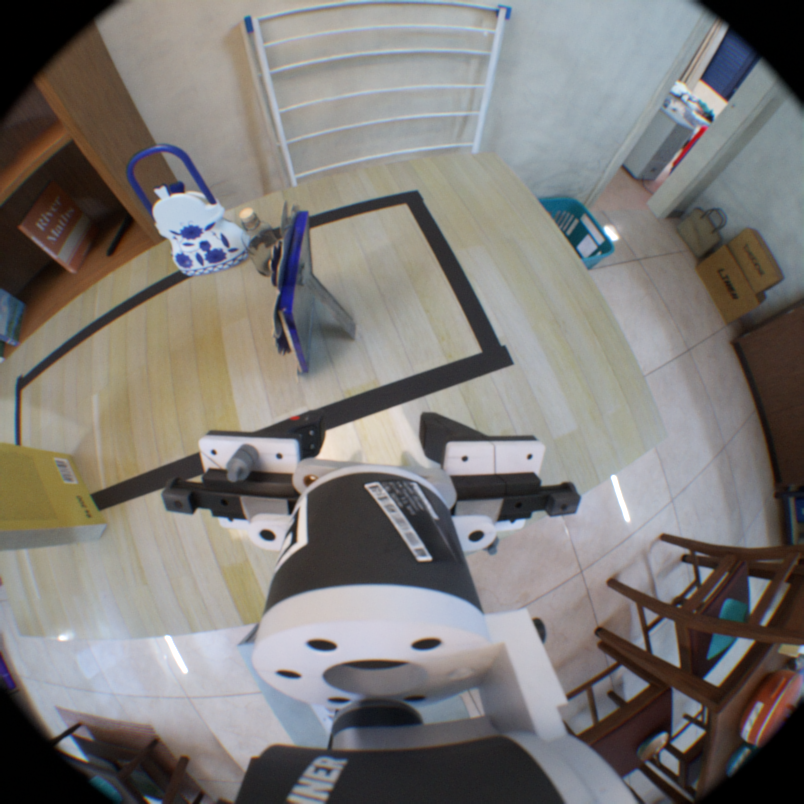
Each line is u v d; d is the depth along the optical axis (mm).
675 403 1252
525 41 444
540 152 903
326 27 341
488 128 757
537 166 978
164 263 368
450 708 516
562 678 926
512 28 403
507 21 382
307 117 562
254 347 345
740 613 567
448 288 378
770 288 1097
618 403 358
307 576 57
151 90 299
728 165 1014
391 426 334
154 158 412
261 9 248
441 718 507
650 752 415
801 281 870
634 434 350
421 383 347
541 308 381
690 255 1552
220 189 650
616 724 506
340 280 372
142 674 782
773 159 665
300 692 56
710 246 1387
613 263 1423
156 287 358
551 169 1008
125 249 467
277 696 497
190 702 783
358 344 353
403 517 74
